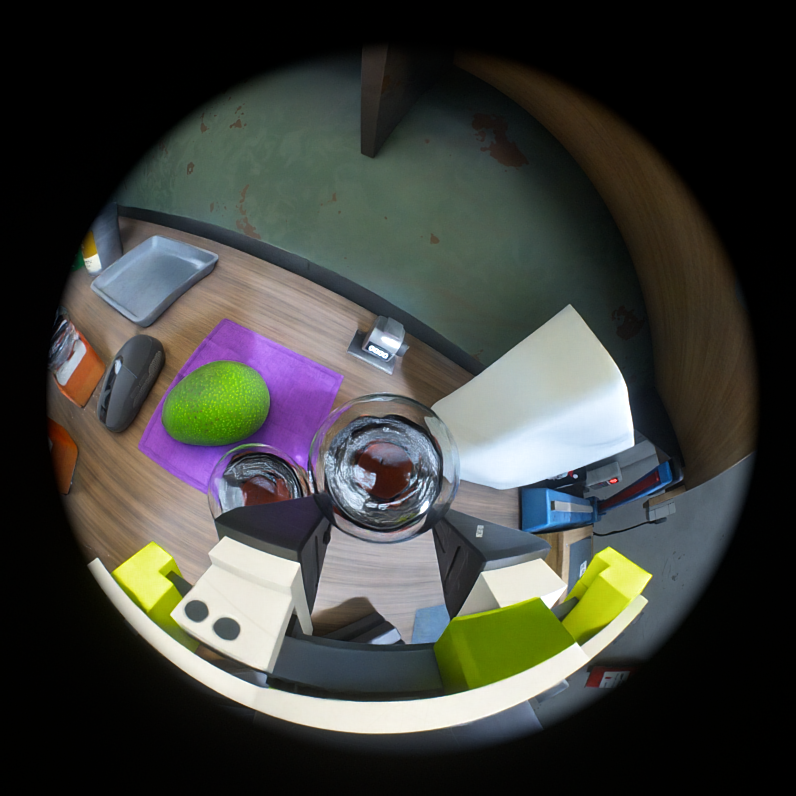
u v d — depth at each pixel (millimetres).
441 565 64
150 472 83
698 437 83
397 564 177
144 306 105
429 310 261
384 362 286
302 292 264
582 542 296
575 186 85
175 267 142
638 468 720
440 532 76
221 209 130
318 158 105
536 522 273
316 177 124
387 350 250
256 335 199
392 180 131
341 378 242
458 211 151
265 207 145
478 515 264
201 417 94
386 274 226
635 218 57
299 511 58
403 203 152
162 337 123
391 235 184
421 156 106
